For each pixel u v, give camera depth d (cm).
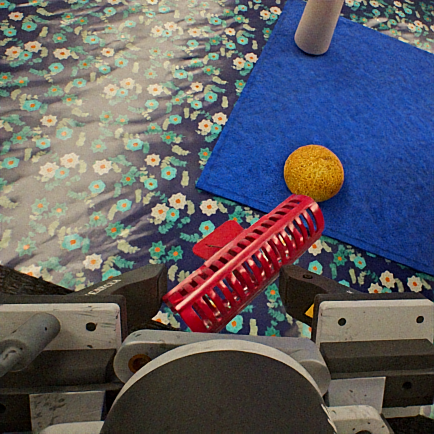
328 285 13.8
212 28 43.6
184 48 40.9
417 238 35.2
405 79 46.6
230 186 33.3
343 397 8.1
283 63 42.8
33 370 7.8
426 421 97.3
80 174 31.0
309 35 41.7
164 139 34.6
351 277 32.1
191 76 39.2
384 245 34.0
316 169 31.9
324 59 44.8
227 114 37.8
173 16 43.1
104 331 8.6
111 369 8.4
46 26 38.0
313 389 6.5
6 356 6.8
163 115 35.9
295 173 32.3
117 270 28.0
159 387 5.5
